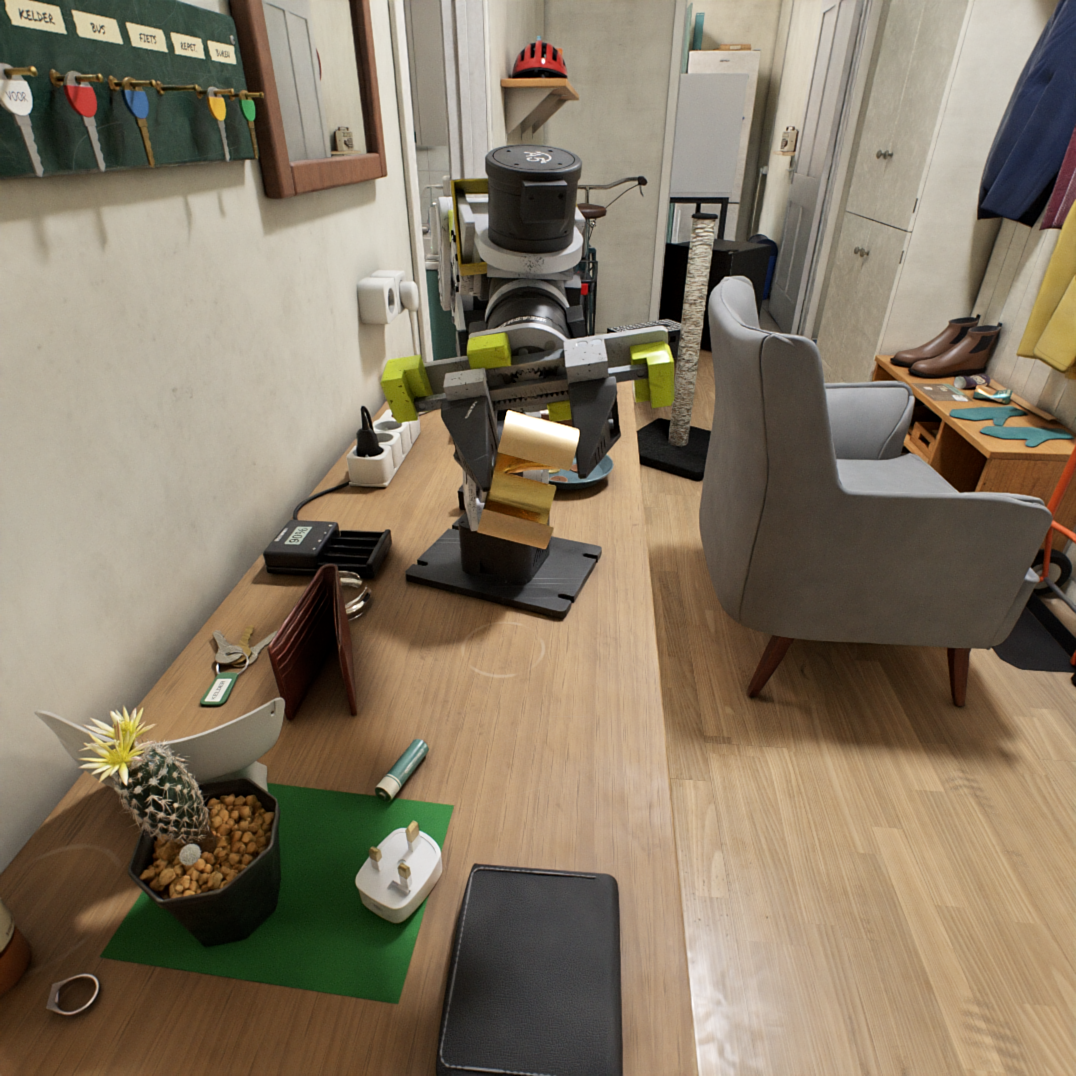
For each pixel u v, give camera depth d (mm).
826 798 1474
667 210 4201
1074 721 1666
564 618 647
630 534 781
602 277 4398
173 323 596
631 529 791
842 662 1851
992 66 2294
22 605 450
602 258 4337
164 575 600
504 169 372
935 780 1515
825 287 4310
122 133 499
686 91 4341
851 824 1419
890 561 1453
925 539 1412
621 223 4219
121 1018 355
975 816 1435
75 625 498
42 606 467
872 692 1752
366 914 402
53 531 473
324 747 512
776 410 1338
